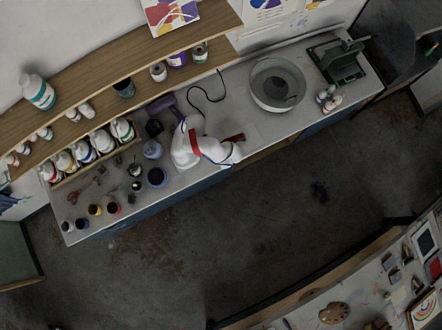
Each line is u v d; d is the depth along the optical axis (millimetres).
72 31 884
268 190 2616
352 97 1833
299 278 2486
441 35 1821
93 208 1655
